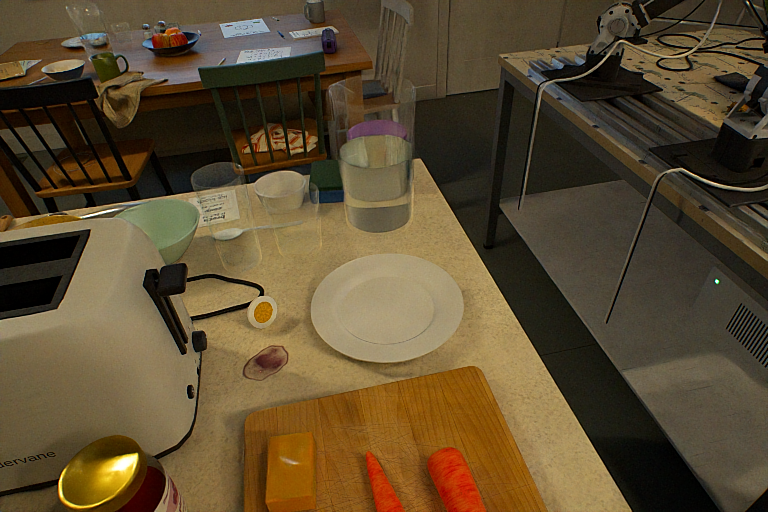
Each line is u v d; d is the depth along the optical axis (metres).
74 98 1.576
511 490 0.416
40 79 1.909
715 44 1.643
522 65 1.574
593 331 1.466
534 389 0.518
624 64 1.537
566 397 1.560
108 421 0.417
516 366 0.542
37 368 0.365
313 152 1.971
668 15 2.922
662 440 1.433
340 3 3.004
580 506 0.424
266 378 0.545
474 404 0.482
